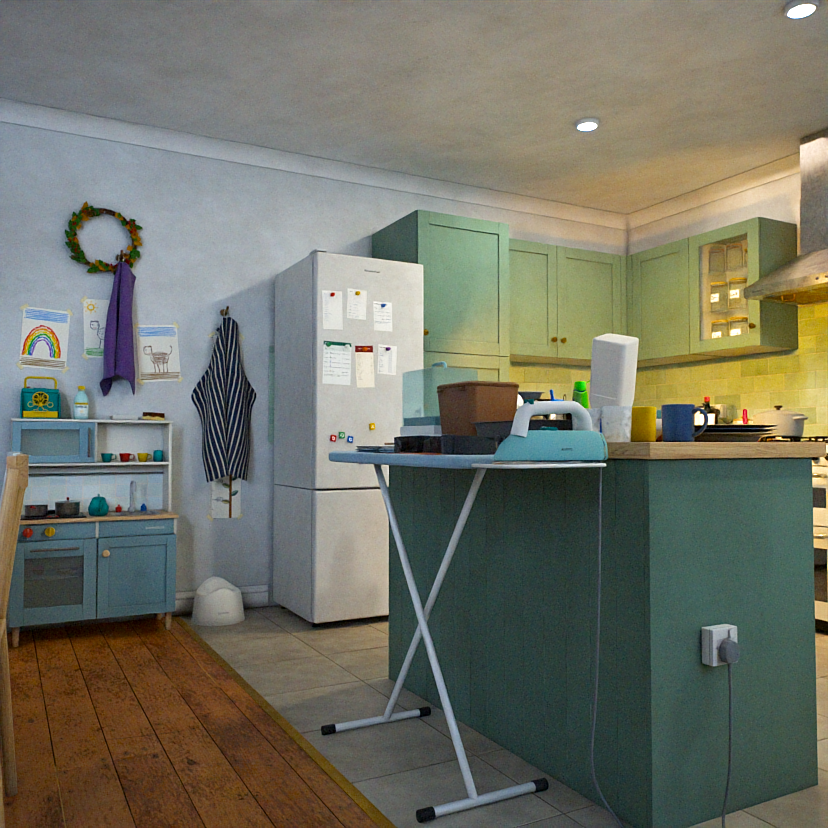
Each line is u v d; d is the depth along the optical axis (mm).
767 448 1976
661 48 3211
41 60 3315
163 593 3714
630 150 4331
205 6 2904
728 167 4597
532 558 2187
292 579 3988
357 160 4486
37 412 3617
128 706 2658
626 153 4376
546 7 2910
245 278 4291
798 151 4344
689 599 1849
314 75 3449
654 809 1774
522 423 1708
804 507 2061
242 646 3443
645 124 3977
